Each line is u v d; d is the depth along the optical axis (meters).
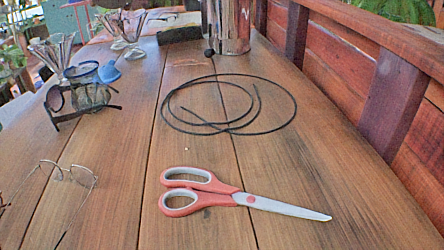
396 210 0.250
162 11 1.288
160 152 0.354
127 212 0.269
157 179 0.311
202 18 0.704
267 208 0.264
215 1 0.582
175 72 0.582
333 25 0.584
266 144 0.362
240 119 0.415
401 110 0.339
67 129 0.406
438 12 3.474
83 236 0.239
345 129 0.384
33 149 0.361
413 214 0.241
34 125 0.421
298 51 0.789
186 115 0.430
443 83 0.239
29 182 0.300
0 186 0.289
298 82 0.523
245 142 0.367
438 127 0.298
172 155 0.348
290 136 0.375
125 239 0.239
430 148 0.316
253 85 0.506
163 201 0.270
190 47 0.733
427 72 0.264
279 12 0.990
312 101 0.458
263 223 0.255
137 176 0.316
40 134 0.396
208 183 0.291
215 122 0.397
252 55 0.660
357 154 0.334
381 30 0.357
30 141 0.379
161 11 1.291
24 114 0.458
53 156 0.347
